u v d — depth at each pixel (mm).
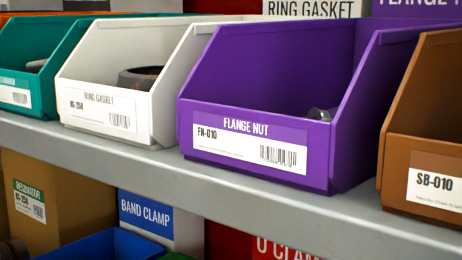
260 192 289
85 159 392
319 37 453
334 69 482
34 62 510
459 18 483
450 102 316
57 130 422
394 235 240
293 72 431
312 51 448
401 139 243
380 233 244
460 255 222
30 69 515
